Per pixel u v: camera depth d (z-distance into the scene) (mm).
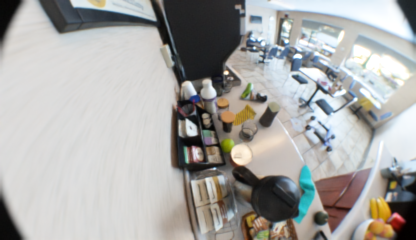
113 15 64
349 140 796
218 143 430
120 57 121
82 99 54
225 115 430
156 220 105
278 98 1818
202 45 456
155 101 261
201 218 207
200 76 621
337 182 354
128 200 80
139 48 188
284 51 2064
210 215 226
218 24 370
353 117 1004
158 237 82
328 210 211
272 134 460
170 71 494
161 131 260
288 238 137
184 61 512
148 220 90
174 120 402
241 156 324
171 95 436
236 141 473
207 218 214
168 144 282
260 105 598
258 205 113
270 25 3137
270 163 374
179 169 303
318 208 169
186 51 466
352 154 632
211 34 412
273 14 2632
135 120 157
